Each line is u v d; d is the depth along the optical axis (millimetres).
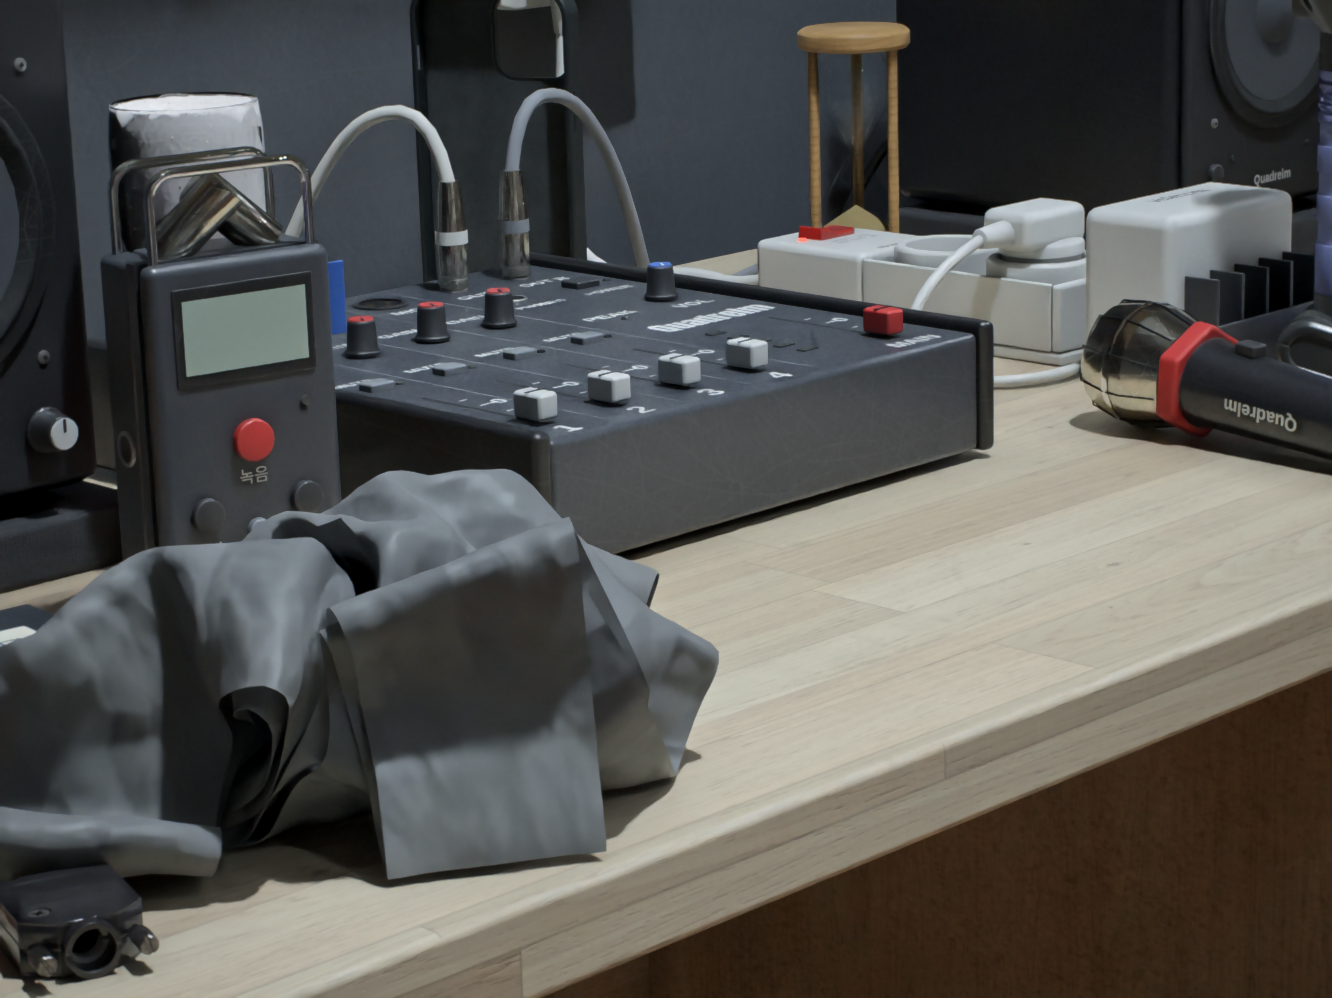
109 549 1113
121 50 1444
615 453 1084
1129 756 1393
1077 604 1033
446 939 779
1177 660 981
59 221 1087
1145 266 1317
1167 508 1147
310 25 1518
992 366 1219
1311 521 1123
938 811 908
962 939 1487
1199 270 1322
